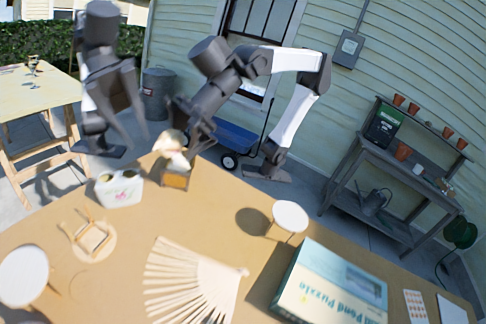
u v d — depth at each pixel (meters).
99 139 0.473
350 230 1.637
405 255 1.381
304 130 1.920
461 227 1.146
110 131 1.837
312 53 0.395
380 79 1.342
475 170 1.092
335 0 1.209
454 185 1.276
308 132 1.908
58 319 0.158
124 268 0.280
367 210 1.533
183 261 0.336
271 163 0.624
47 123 1.560
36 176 1.007
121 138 1.795
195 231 0.404
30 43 2.016
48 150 1.265
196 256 0.341
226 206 0.498
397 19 1.028
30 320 0.130
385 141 1.331
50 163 0.906
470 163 1.110
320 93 0.482
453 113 1.077
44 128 1.474
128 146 1.723
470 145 1.067
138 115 0.251
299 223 0.416
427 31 0.935
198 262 0.334
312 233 0.499
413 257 1.493
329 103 1.673
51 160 0.907
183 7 1.866
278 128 0.559
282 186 1.937
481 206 1.129
